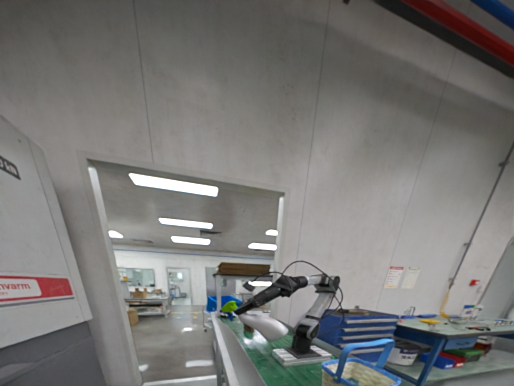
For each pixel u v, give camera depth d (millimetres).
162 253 7275
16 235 754
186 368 2094
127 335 1505
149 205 3318
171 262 7474
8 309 709
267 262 8451
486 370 1899
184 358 2371
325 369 493
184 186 2617
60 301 967
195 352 2586
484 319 2175
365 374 553
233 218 3873
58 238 976
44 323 863
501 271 3147
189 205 3278
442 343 1469
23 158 802
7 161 733
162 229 4799
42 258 871
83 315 1145
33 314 810
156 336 3307
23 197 793
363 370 560
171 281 11784
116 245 6798
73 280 1073
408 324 1765
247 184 1324
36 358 853
